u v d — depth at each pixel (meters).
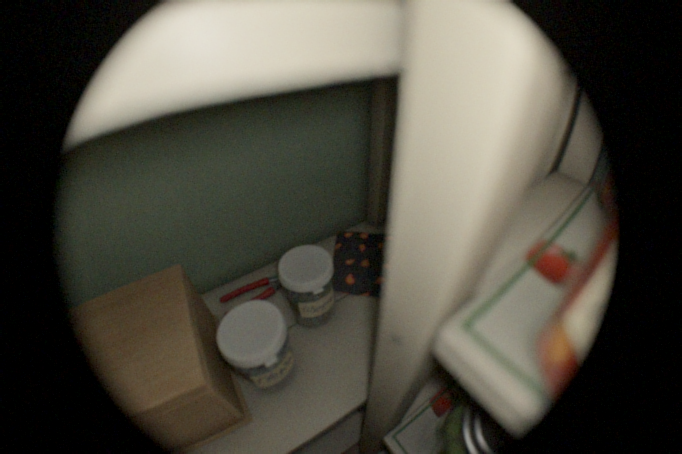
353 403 0.331
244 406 0.326
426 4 0.065
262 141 0.414
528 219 0.197
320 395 0.342
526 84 0.058
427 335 0.132
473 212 0.082
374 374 0.235
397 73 0.441
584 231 0.180
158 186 0.358
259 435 0.300
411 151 0.095
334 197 0.568
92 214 0.319
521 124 0.067
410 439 0.317
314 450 0.553
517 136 0.069
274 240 0.536
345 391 0.345
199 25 0.053
